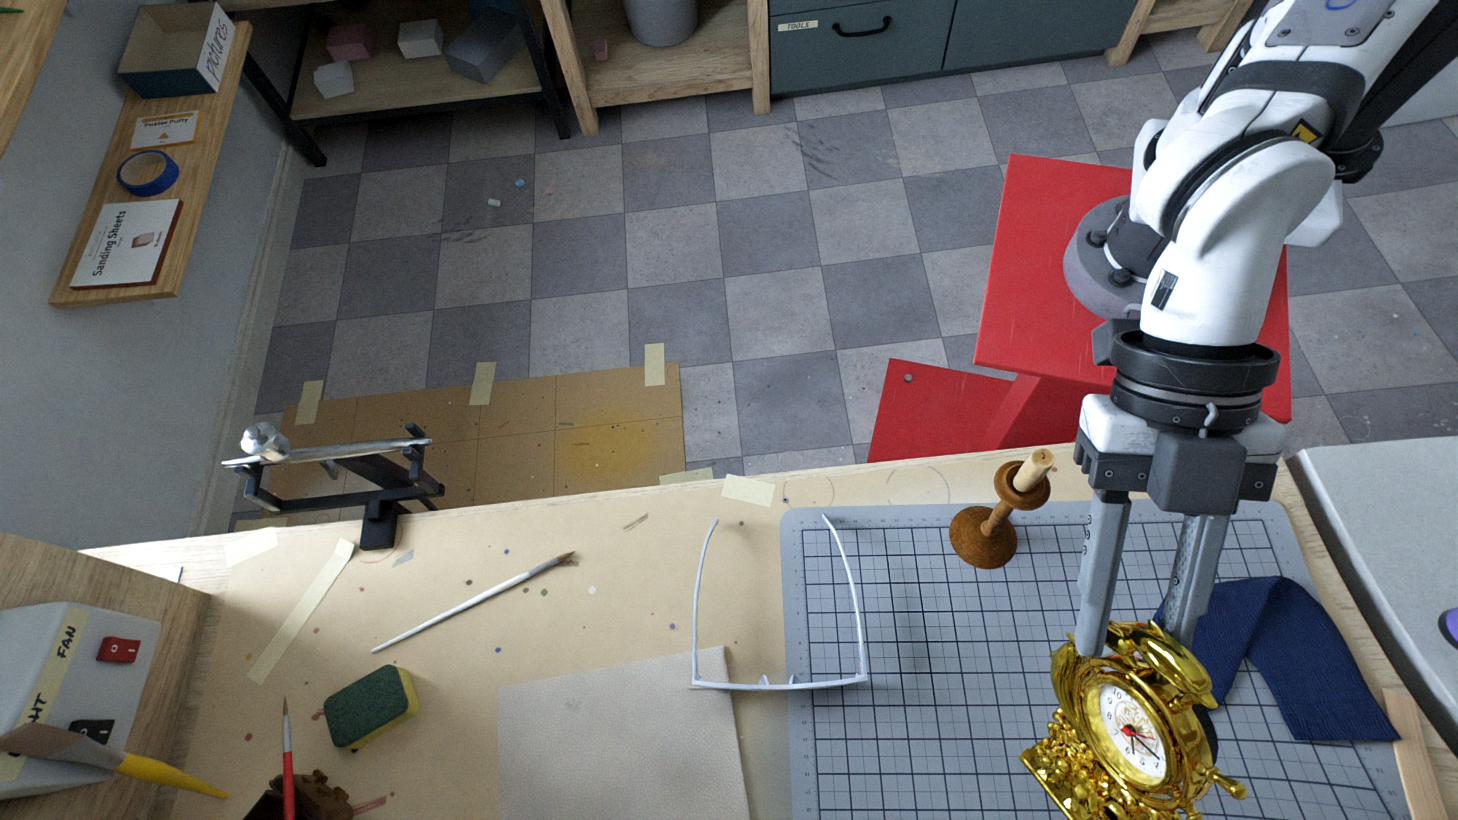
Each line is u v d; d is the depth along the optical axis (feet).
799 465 5.578
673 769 2.106
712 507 2.449
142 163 5.006
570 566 2.402
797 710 2.151
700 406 5.869
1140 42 7.197
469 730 2.210
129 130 5.195
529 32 6.286
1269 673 2.084
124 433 4.970
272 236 6.704
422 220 6.960
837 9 6.327
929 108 7.059
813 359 5.974
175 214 4.780
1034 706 2.108
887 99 7.156
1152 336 1.246
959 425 5.569
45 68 4.848
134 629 1.997
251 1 6.023
